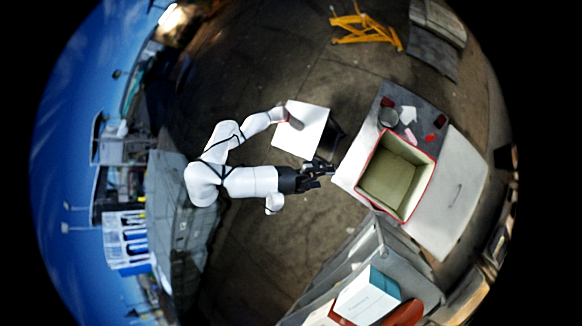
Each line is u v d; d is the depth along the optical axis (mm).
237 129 553
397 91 591
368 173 690
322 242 1697
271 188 332
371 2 959
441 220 461
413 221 581
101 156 3766
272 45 2155
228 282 2779
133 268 4096
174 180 2140
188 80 4263
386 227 914
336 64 1558
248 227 2386
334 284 829
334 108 1625
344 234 1551
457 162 401
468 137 606
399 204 570
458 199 390
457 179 402
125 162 5003
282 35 2030
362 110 1434
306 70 1811
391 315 355
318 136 1019
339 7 1339
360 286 418
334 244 1610
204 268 3368
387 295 329
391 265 441
